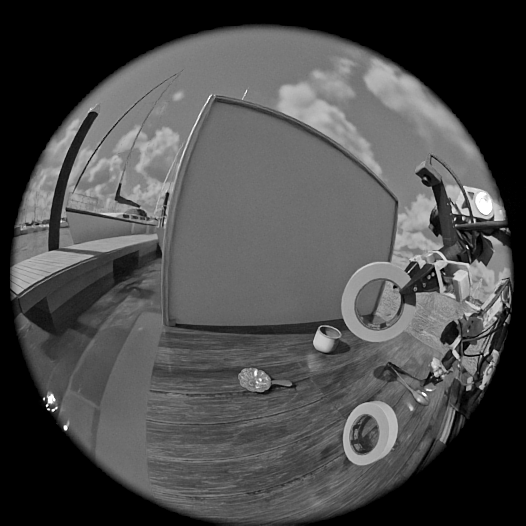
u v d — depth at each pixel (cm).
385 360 40.9
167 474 5.6
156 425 14.0
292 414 23.3
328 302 67.7
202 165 36.6
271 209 47.6
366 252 69.4
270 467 11.4
